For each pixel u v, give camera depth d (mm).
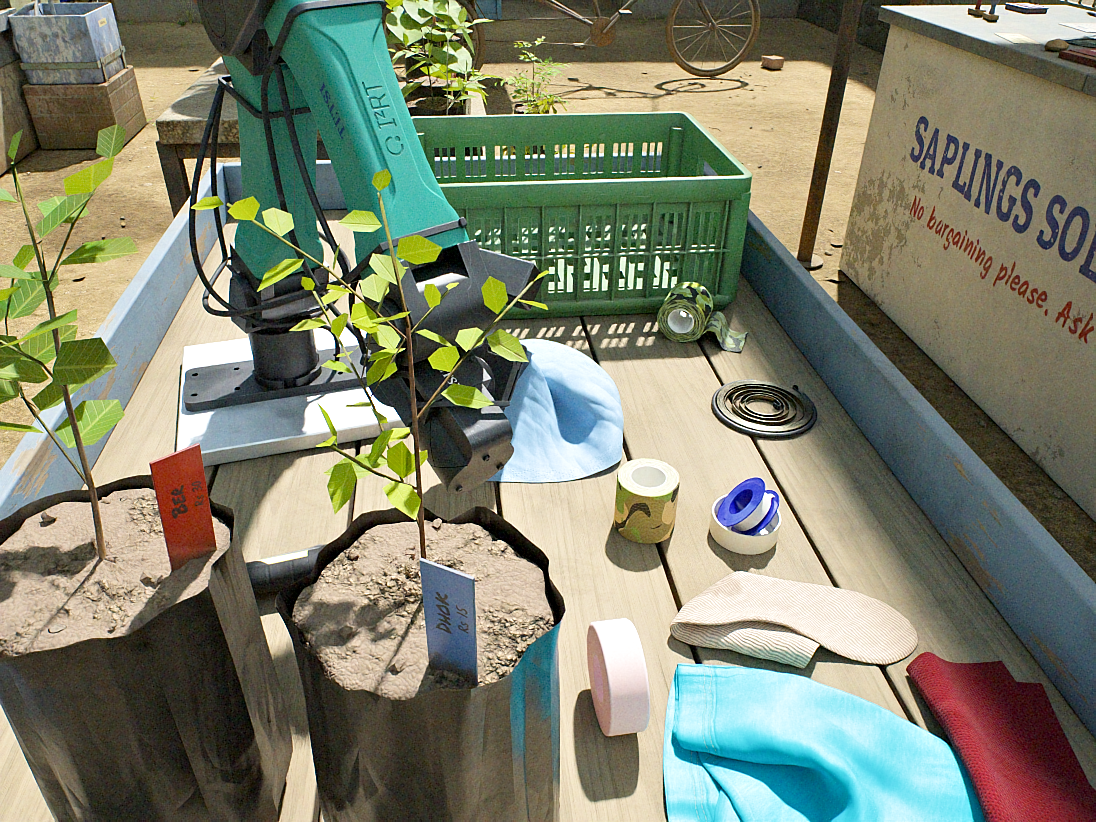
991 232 2176
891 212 2659
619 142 1200
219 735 408
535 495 740
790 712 516
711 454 793
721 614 602
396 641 350
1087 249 1853
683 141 1193
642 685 502
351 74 529
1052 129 1938
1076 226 1882
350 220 269
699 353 955
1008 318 2129
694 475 765
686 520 713
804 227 3015
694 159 1146
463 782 355
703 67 5981
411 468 319
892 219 2655
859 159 4177
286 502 728
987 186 2181
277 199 686
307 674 356
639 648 511
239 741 419
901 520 717
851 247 2935
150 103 4942
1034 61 1941
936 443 697
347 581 381
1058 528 1867
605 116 1178
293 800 498
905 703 563
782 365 935
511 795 381
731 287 1022
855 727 519
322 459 780
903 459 750
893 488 754
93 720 363
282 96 562
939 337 2436
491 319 573
